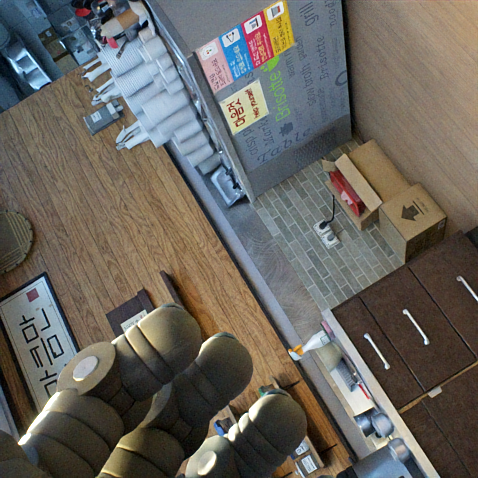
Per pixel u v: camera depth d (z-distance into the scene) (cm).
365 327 284.2
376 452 292.3
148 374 17.9
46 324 392.7
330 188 383.9
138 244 401.2
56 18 915.6
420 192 337.2
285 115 336.6
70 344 384.4
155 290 387.1
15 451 13.2
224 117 310.1
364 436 335.1
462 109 244.0
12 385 383.6
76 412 16.9
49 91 462.7
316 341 300.1
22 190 435.2
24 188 435.4
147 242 400.4
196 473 20.5
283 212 392.3
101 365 17.8
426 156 308.3
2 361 390.8
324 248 378.4
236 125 320.8
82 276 401.1
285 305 370.2
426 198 335.1
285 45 288.5
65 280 402.5
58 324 391.0
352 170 364.2
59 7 903.1
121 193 417.7
